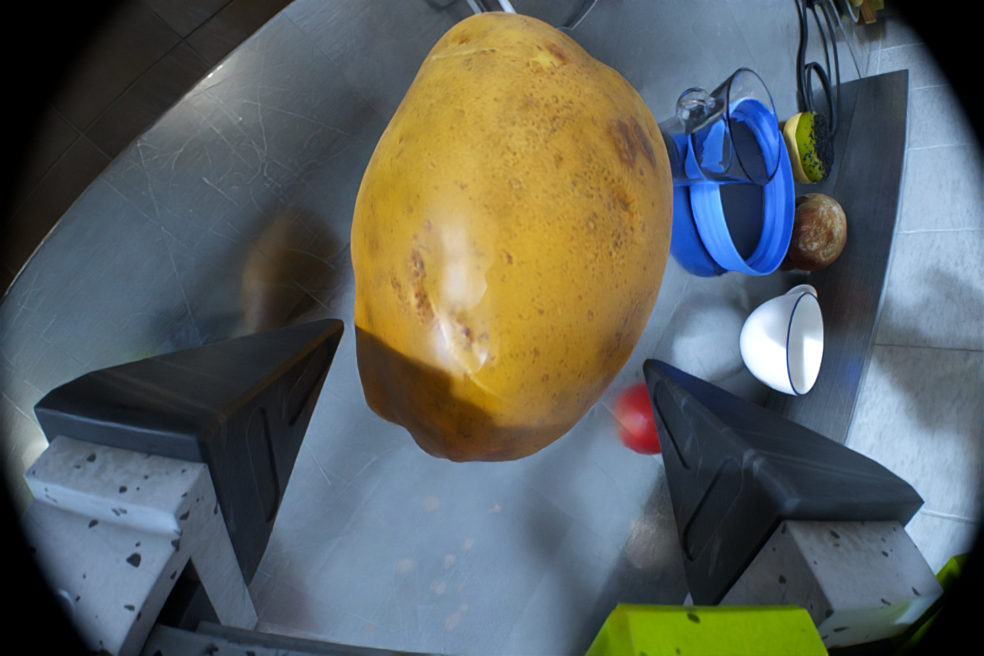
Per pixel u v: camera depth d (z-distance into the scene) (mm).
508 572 314
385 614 260
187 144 190
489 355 80
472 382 81
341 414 240
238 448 61
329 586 240
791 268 564
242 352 78
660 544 422
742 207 468
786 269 555
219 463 56
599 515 367
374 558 255
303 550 231
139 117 833
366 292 95
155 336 188
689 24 410
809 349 489
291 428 82
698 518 82
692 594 78
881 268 530
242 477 63
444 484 279
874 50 839
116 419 51
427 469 272
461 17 267
